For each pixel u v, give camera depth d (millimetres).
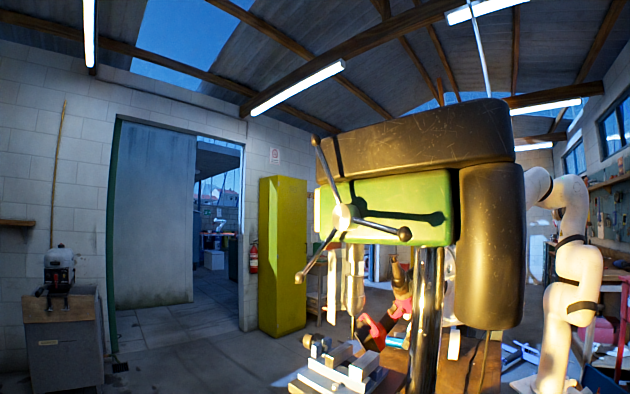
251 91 3160
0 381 979
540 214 4177
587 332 1210
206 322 3362
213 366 2244
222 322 3438
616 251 1462
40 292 976
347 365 489
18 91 1324
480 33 2102
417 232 341
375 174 394
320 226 484
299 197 3475
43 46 1532
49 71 1541
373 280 6245
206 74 2669
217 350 2591
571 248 462
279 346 2835
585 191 445
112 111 2072
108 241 2133
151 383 1749
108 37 1831
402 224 360
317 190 521
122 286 3253
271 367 2349
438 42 2467
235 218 13169
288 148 3975
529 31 1727
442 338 1009
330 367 460
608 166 1604
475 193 287
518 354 1776
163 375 1914
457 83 3343
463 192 309
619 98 1311
